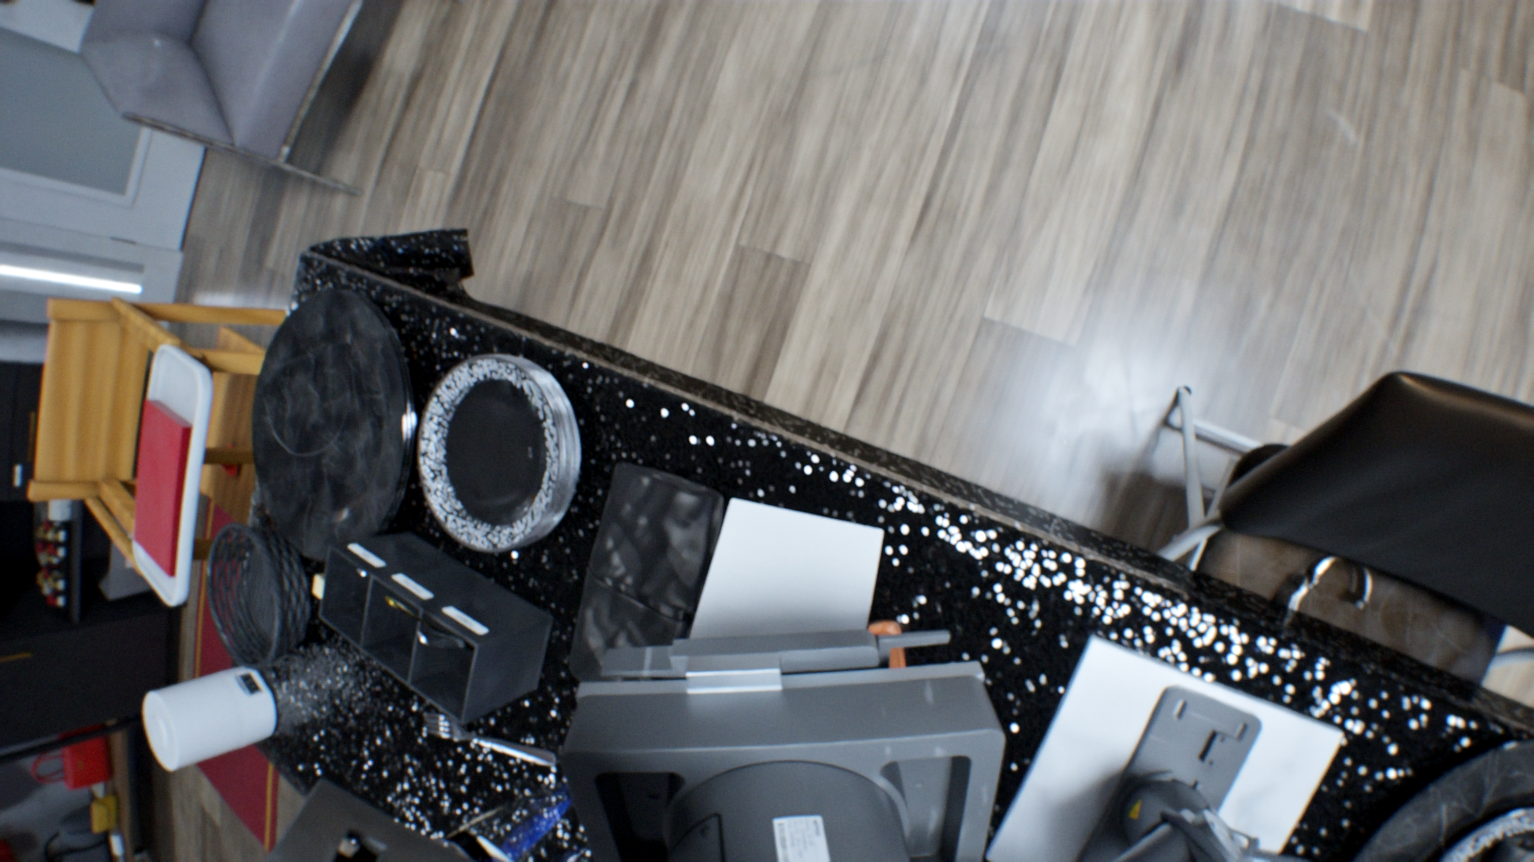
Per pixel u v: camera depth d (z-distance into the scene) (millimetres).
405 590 573
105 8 1293
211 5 1382
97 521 2152
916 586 498
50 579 1826
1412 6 854
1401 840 346
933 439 1214
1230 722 396
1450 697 365
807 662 157
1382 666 402
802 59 1297
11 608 1736
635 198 1447
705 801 132
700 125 1385
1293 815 384
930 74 1201
